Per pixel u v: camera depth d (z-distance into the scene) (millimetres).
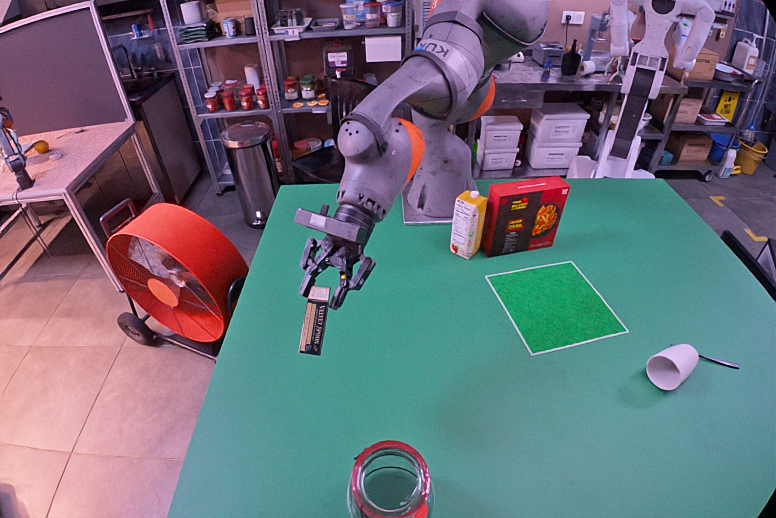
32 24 2033
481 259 1165
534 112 2784
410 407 819
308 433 783
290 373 892
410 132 693
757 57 2639
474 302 1037
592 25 2531
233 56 2887
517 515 649
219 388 866
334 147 2728
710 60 2544
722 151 3152
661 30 1880
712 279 1060
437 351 923
